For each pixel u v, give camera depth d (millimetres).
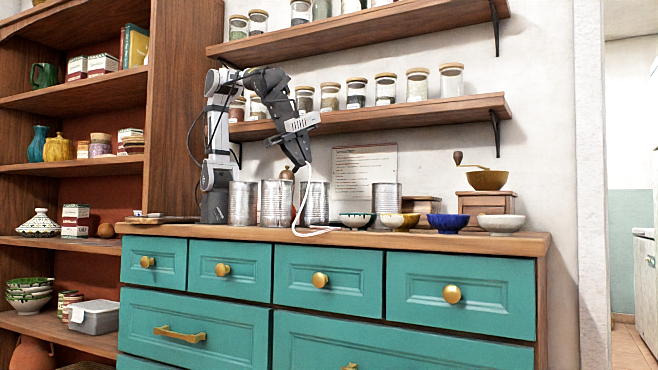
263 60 1511
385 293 846
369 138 1340
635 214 3808
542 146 1101
